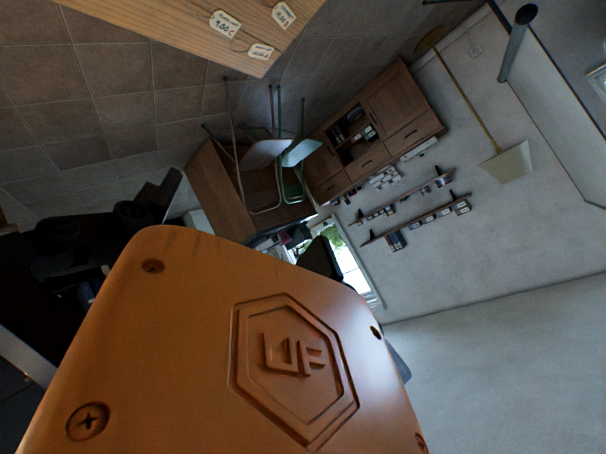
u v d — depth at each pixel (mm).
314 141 2176
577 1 2127
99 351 50
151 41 1248
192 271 75
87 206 2276
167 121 1797
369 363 86
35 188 1766
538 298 2463
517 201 2582
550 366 1727
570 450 1251
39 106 1269
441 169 2881
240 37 502
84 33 1083
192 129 2011
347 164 3141
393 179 3060
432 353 2487
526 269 2648
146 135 1822
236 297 76
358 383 76
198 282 73
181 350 57
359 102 2801
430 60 2741
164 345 56
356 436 63
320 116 2909
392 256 3370
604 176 1309
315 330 85
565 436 1315
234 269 85
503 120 2519
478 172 2706
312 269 166
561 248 2474
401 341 2979
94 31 1094
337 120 2984
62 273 90
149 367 52
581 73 2191
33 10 941
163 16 401
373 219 3410
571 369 1634
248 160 1877
